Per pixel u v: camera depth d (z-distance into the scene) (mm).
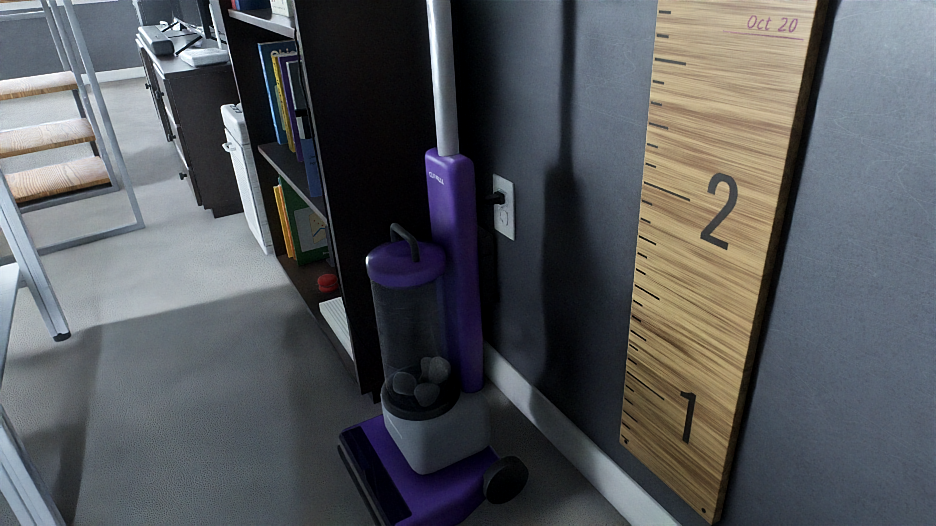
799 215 621
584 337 1035
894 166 528
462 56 1139
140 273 1995
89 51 5229
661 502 968
